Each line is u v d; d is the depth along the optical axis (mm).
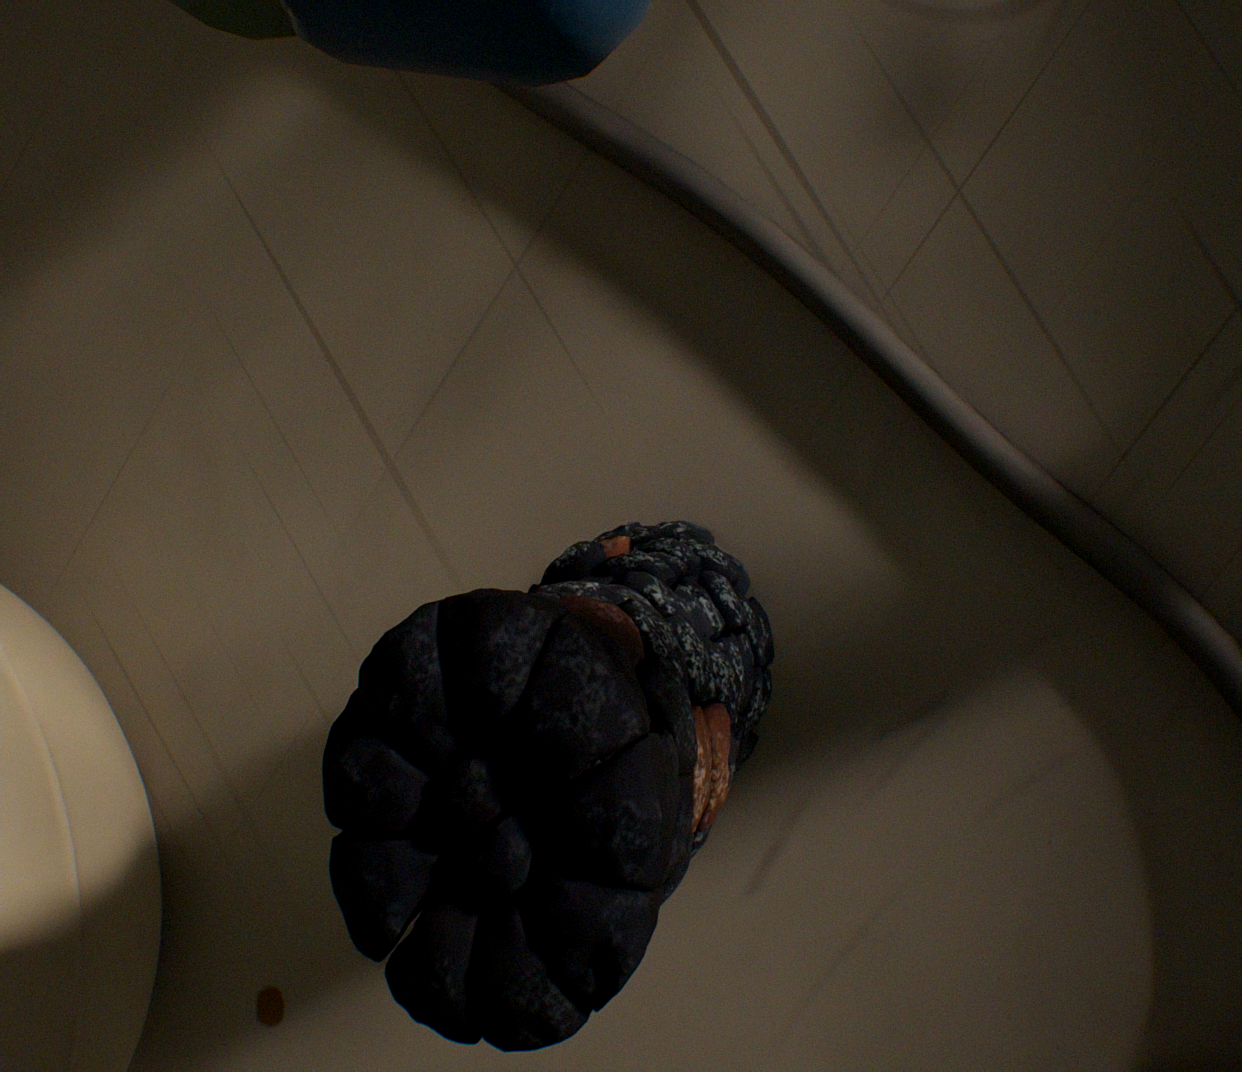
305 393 183
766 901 170
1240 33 148
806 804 167
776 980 170
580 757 101
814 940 168
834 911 167
